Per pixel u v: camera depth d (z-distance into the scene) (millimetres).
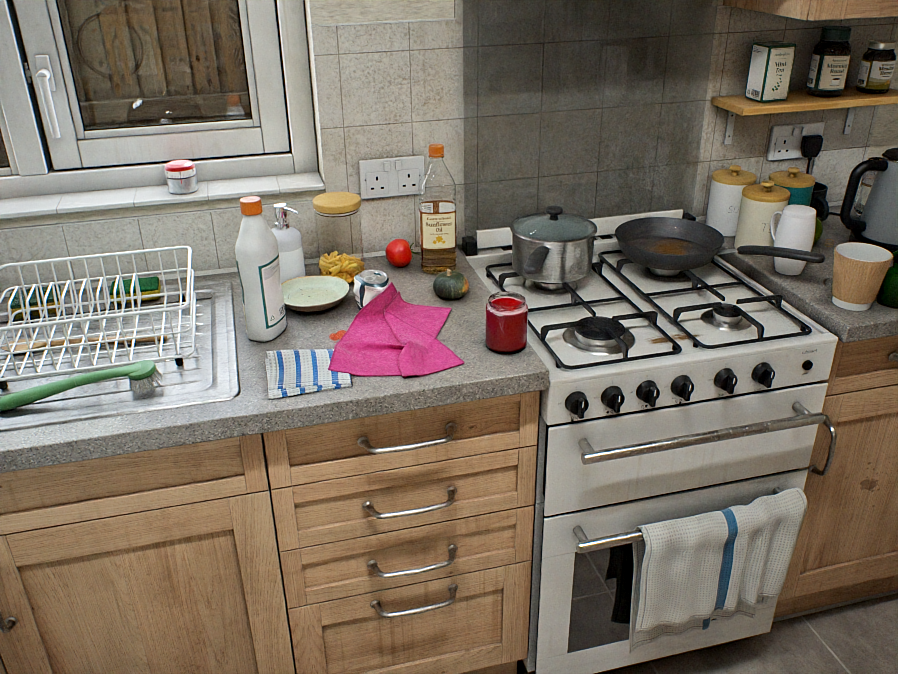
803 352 1574
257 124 1826
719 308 1660
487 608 1725
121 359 1493
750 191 1848
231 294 1719
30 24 1620
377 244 1903
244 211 1441
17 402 1332
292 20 1728
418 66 1745
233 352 1494
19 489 1326
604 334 1568
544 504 1582
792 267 1762
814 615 2110
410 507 1550
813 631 2064
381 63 1723
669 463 1610
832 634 2055
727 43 1901
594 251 1985
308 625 1607
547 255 1617
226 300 1693
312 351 1448
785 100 1898
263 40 1742
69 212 1685
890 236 1835
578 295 1684
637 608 1747
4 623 1377
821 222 2064
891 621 2090
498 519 1610
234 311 1655
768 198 1809
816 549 1918
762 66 1854
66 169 1772
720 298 1676
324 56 1687
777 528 1689
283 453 1414
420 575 1624
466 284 1678
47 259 1728
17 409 1348
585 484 1578
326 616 1609
